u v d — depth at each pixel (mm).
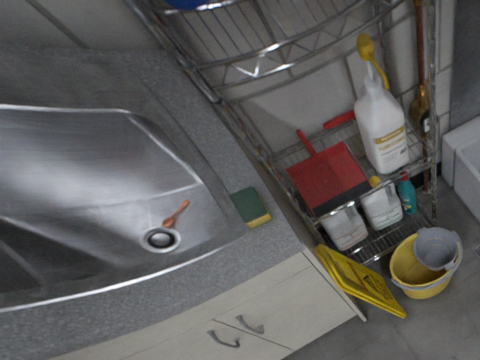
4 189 1005
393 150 1131
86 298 793
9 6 939
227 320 1016
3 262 983
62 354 798
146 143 978
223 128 934
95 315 782
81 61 951
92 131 946
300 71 1122
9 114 918
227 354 1195
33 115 921
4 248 1011
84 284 800
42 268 1000
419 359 1649
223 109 760
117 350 906
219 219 1052
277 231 843
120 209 1056
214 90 736
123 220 1046
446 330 1691
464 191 1819
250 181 888
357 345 1677
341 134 1368
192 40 997
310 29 742
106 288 797
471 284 1764
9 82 925
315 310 1288
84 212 1050
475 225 1871
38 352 774
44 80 933
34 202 1030
